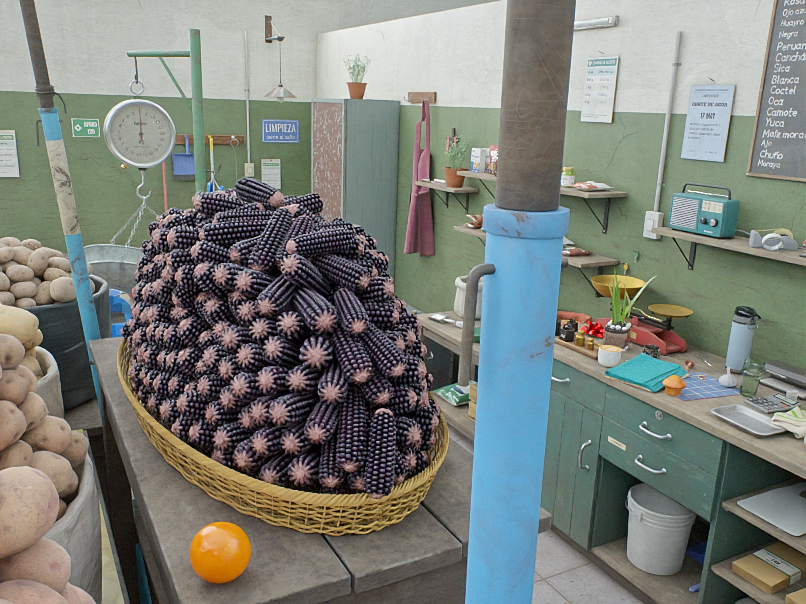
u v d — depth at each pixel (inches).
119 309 116.16
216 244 48.88
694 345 121.22
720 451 90.27
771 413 94.62
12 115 213.80
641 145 127.13
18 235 222.54
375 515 40.56
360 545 40.38
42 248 81.70
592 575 114.67
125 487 75.59
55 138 67.72
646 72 124.58
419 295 203.66
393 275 215.60
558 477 119.16
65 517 40.83
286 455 42.77
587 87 136.81
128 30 222.73
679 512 112.49
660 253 125.73
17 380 41.08
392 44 203.34
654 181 125.35
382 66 209.90
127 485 75.64
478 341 148.45
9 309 59.62
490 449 14.93
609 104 132.25
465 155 176.33
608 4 130.73
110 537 58.24
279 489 39.71
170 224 55.77
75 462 45.22
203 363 44.26
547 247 13.63
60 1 212.32
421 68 190.67
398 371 40.56
